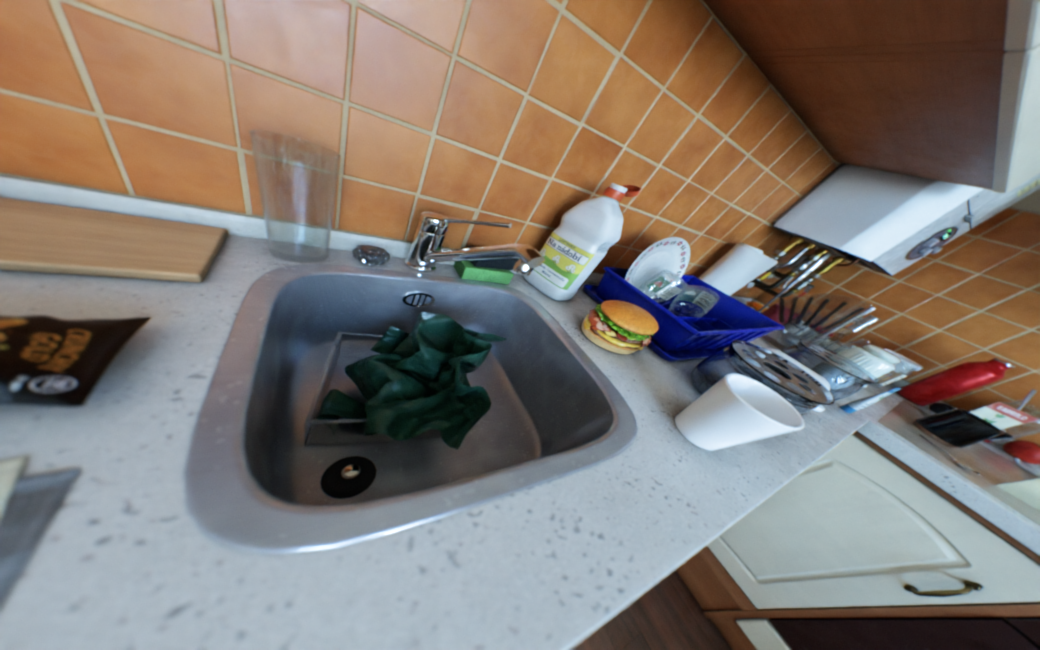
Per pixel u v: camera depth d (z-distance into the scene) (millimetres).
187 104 306
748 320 707
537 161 479
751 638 795
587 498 253
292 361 422
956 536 553
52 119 284
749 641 816
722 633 870
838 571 677
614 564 216
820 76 437
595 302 660
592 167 521
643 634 807
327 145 371
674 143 538
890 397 836
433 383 438
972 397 863
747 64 468
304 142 361
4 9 234
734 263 828
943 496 566
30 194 311
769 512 780
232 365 241
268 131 343
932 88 372
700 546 252
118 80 279
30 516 143
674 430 372
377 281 444
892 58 352
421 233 454
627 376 442
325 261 422
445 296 516
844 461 673
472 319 583
